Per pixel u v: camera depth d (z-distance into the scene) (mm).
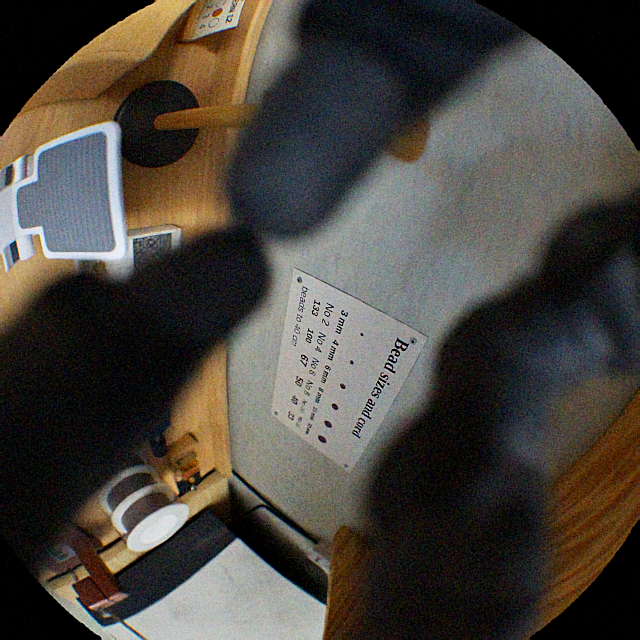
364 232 199
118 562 351
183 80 158
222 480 555
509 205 133
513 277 148
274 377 336
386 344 223
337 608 276
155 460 373
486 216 145
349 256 214
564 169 102
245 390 393
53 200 88
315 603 407
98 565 225
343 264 221
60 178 82
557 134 93
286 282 265
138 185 189
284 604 397
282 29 150
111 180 89
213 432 450
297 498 445
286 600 405
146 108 143
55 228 97
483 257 156
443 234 166
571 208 109
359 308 225
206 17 105
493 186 135
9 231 108
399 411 243
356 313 229
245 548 483
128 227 202
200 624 317
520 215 132
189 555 440
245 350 352
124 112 131
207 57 156
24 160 71
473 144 130
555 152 101
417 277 188
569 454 153
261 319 309
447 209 158
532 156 111
